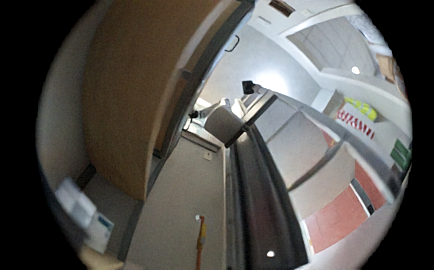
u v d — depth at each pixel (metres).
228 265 0.233
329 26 1.122
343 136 0.217
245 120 0.674
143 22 0.112
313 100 2.110
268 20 1.028
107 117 0.206
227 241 0.322
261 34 1.538
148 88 0.184
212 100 2.194
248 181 0.461
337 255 0.058
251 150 0.574
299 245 0.153
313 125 0.463
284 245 0.163
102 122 0.211
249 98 1.168
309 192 0.296
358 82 0.695
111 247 0.152
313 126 0.465
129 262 0.150
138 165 0.278
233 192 0.436
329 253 0.109
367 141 0.762
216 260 0.348
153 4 0.091
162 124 0.567
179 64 0.168
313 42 1.522
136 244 0.242
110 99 0.185
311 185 0.277
